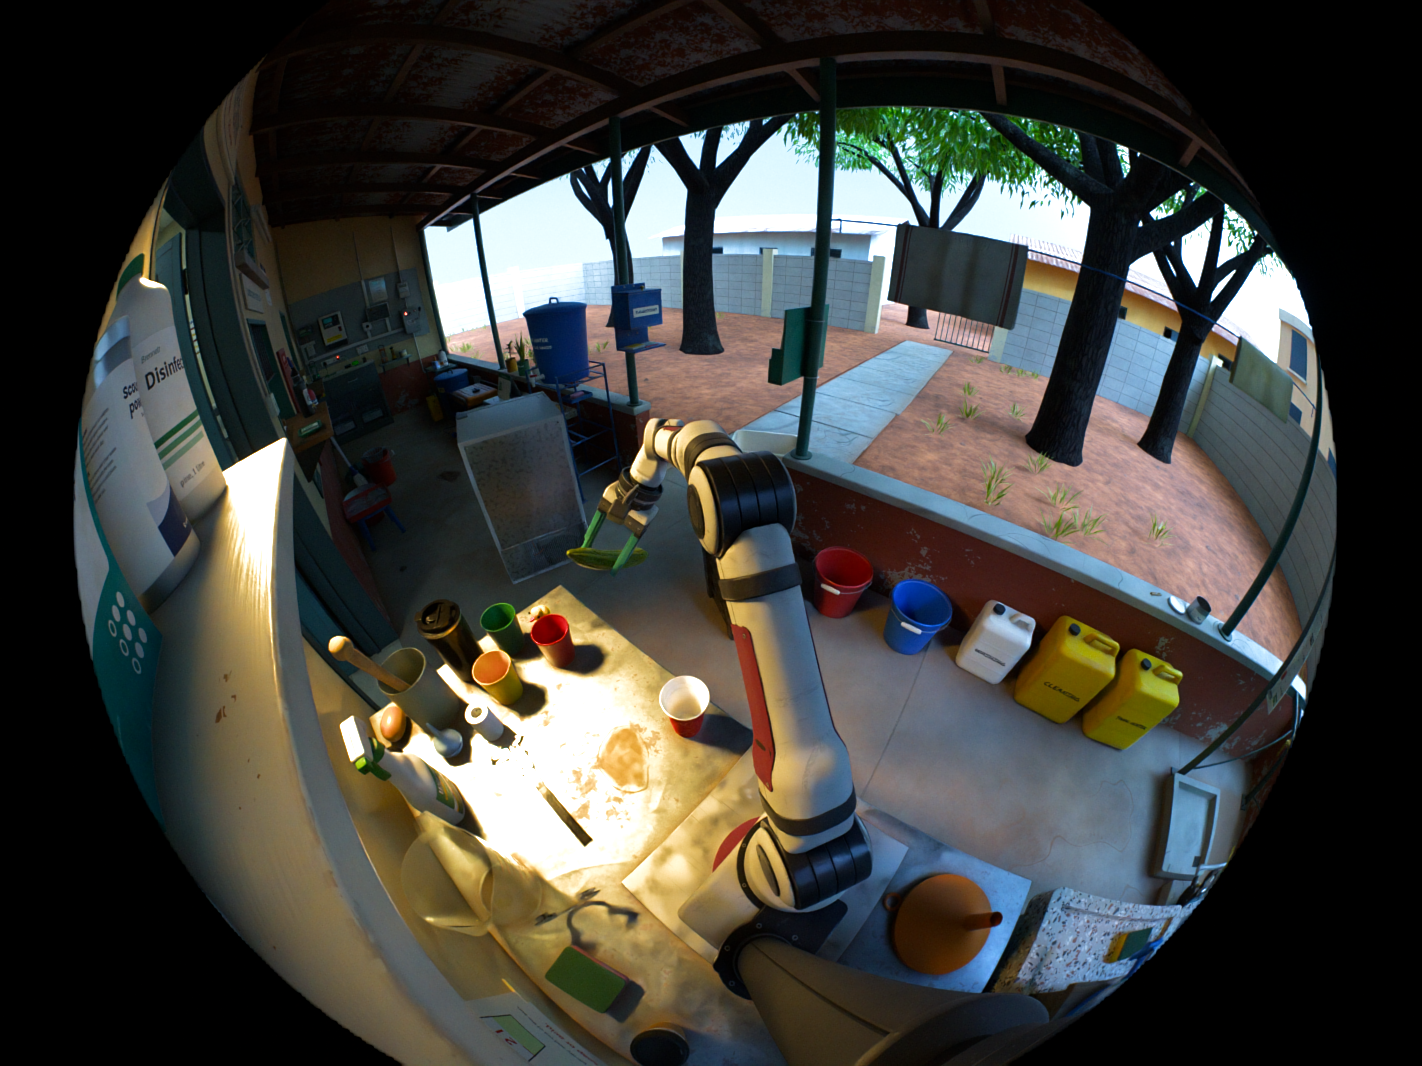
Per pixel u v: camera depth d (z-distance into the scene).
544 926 0.356
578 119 1.609
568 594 0.901
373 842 0.296
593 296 13.645
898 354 6.506
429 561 2.106
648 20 0.864
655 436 0.480
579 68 1.154
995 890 0.349
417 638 1.640
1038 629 1.373
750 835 0.344
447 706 0.604
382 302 3.729
